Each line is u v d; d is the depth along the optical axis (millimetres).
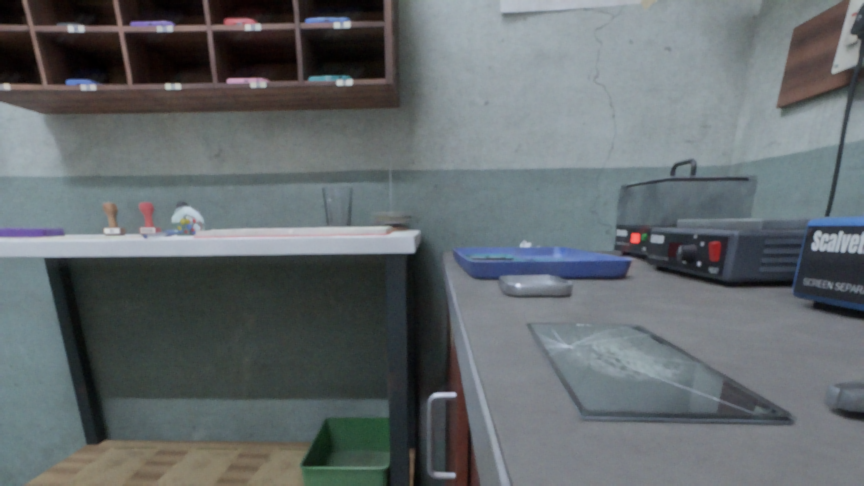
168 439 1321
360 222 1137
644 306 406
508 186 1101
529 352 270
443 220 1128
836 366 238
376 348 1224
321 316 1205
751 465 144
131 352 1252
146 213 1012
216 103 995
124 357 1257
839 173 789
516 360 255
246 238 766
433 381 1244
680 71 1023
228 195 1130
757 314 368
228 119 1082
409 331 1159
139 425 1312
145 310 1218
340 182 1112
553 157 1080
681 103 1039
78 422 1317
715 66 1018
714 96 1034
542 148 1075
